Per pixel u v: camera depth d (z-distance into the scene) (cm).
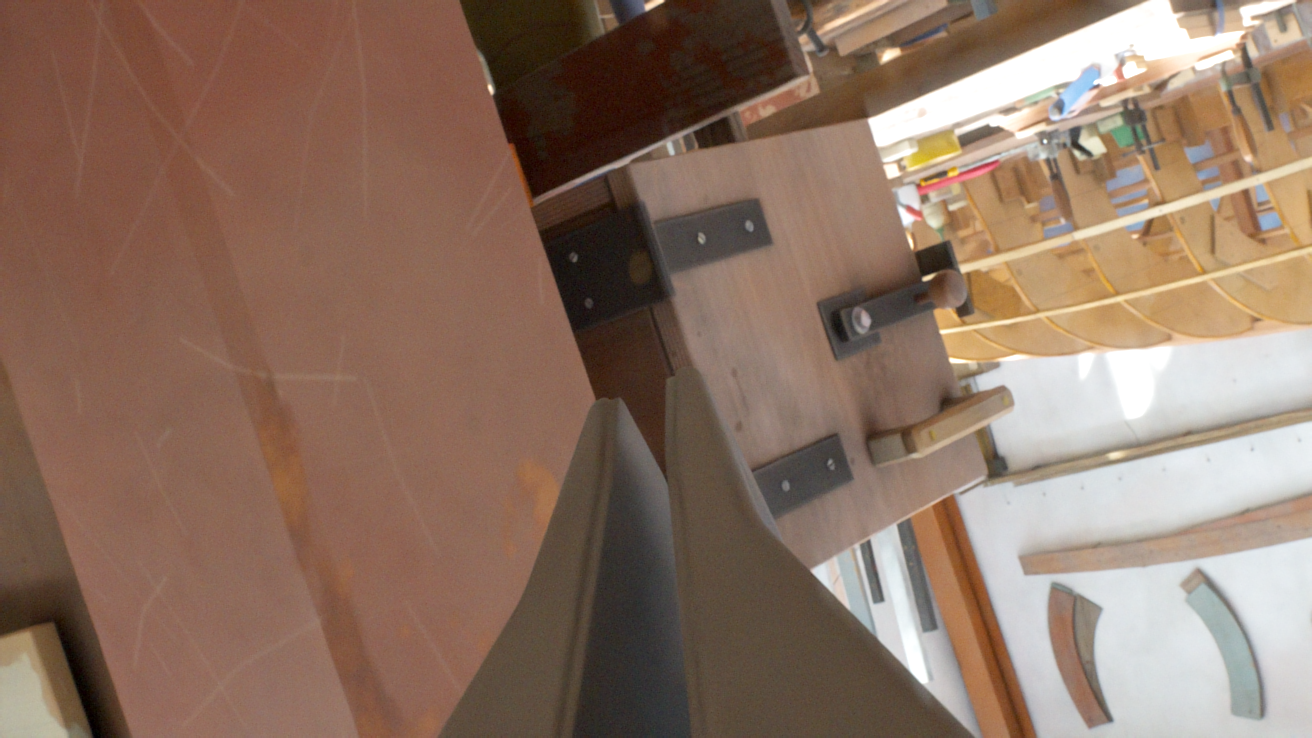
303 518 56.1
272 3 60.0
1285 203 655.0
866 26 528.0
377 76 62.8
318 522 56.2
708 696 11.3
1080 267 943.6
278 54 59.7
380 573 57.4
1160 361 1096.8
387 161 62.1
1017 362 1163.8
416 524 59.0
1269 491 1069.3
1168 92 646.3
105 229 59.1
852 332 109.6
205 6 57.9
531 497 63.2
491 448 62.4
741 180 106.7
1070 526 1165.7
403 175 62.5
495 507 61.8
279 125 58.9
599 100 135.0
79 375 62.3
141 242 57.9
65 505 65.0
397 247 61.5
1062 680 1197.0
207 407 57.5
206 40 57.6
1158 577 1131.7
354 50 62.3
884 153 316.5
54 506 65.6
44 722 71.8
